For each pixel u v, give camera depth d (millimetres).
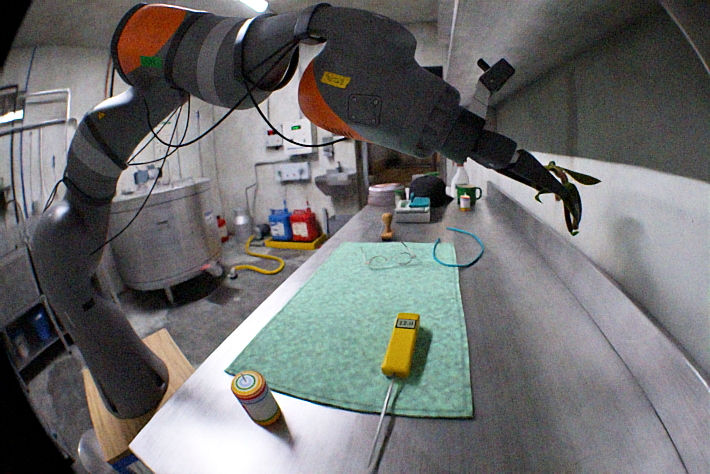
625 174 282
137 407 207
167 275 1470
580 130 402
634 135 253
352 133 299
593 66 321
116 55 168
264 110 3082
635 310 228
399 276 531
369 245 708
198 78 237
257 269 2380
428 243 707
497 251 637
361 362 297
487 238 731
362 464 158
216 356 272
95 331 189
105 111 201
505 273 522
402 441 186
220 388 219
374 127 277
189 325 1411
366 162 3278
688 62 128
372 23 223
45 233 114
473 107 286
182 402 174
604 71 294
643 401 154
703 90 119
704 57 73
